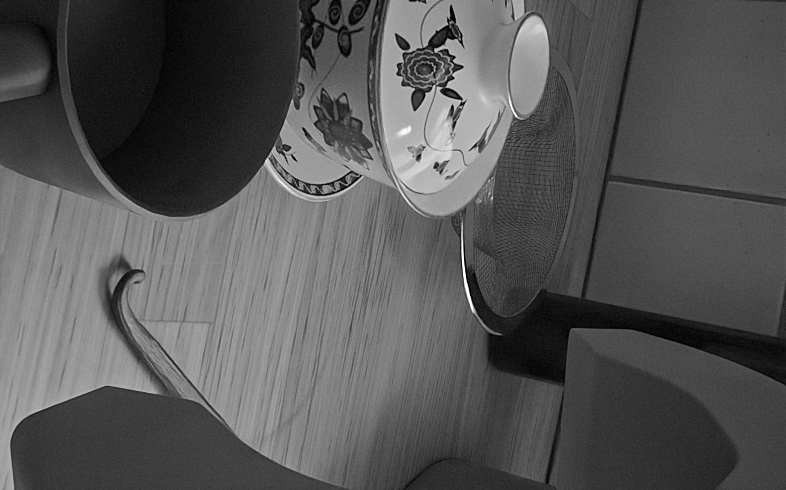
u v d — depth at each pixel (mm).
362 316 363
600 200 577
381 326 376
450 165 268
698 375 156
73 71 227
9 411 232
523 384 515
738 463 127
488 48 255
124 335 260
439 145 258
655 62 561
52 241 234
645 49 564
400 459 409
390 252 373
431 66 246
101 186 193
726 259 535
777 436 134
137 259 259
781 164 526
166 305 272
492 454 494
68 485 126
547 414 555
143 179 230
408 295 391
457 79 252
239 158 233
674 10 559
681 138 551
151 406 152
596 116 543
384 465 397
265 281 309
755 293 527
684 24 555
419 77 245
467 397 457
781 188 525
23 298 230
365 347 369
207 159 235
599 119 548
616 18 544
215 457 129
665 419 154
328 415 354
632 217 559
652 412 157
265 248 306
